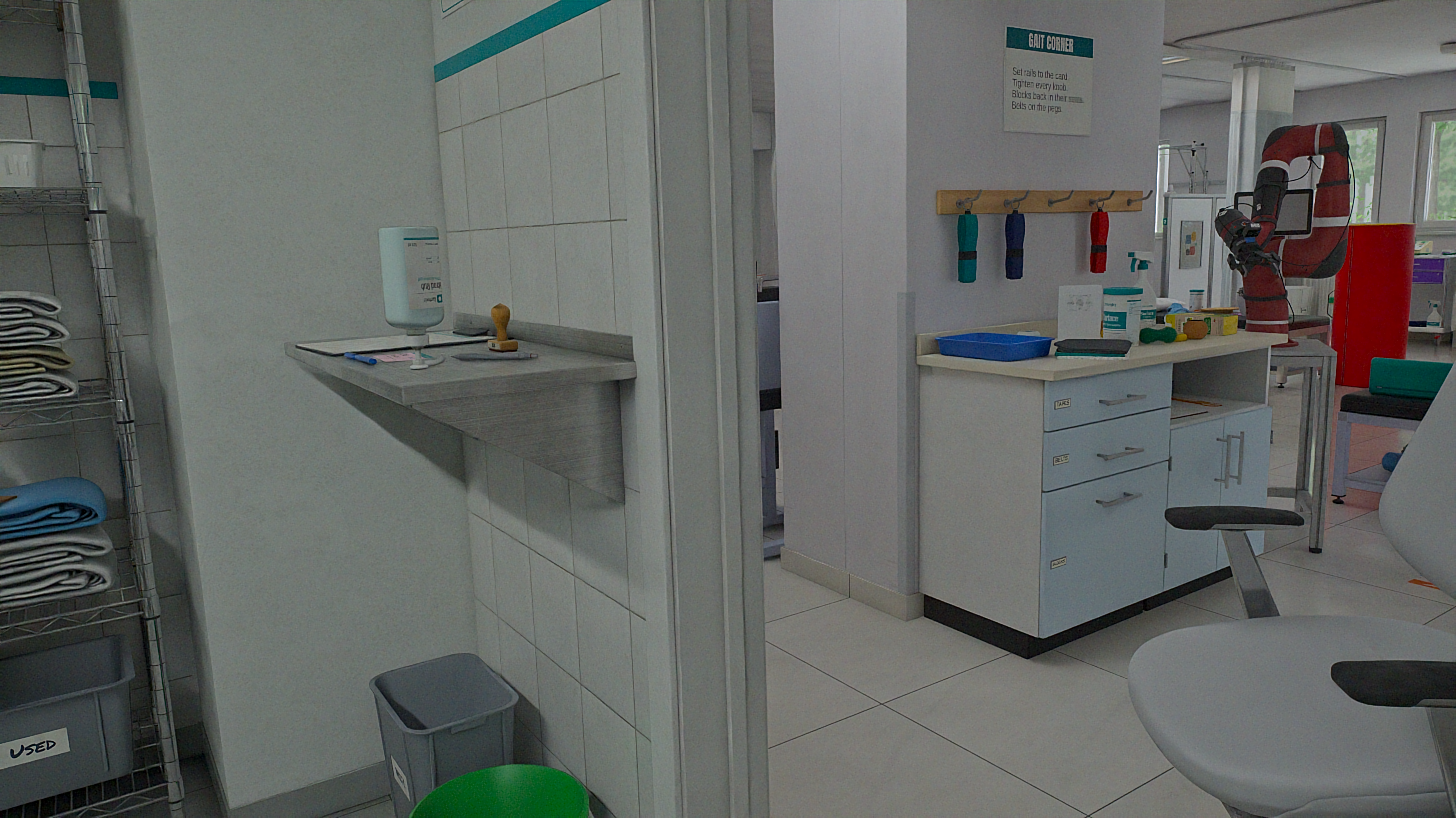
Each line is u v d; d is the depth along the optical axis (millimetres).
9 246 1979
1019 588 2648
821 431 3201
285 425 1903
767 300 3386
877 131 2824
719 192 1344
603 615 1600
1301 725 1249
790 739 2284
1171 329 2922
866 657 2714
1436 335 8842
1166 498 2860
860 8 2822
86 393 1902
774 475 3908
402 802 1869
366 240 1947
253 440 1874
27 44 1963
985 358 2699
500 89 1700
